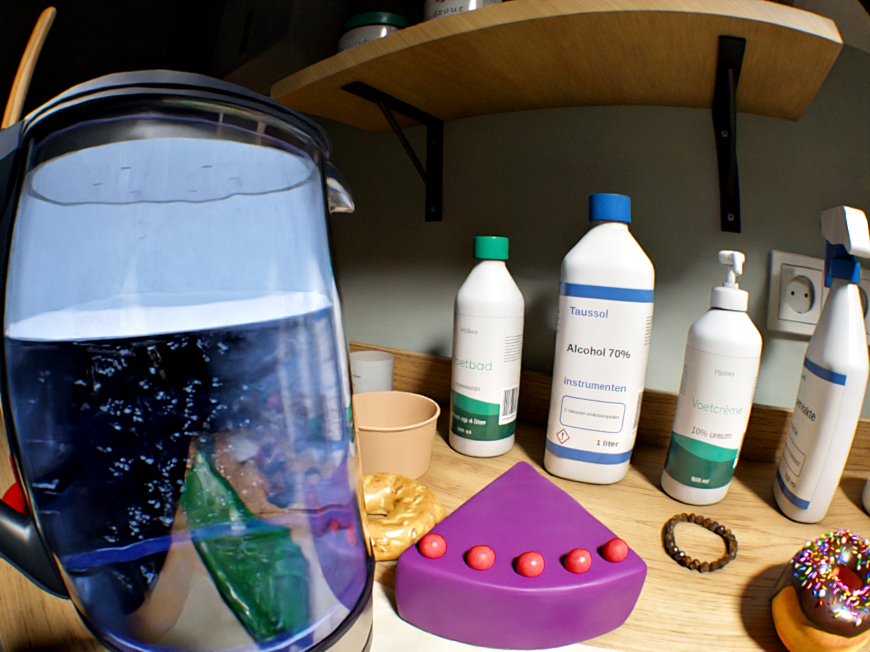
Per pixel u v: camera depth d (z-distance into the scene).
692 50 0.220
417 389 0.558
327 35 0.537
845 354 0.180
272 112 0.096
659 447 0.387
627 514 0.275
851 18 0.108
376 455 0.324
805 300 0.295
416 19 0.504
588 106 0.403
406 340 0.594
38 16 0.459
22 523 0.093
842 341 0.185
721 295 0.260
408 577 0.171
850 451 0.243
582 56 0.284
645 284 0.291
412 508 0.256
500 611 0.152
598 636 0.156
